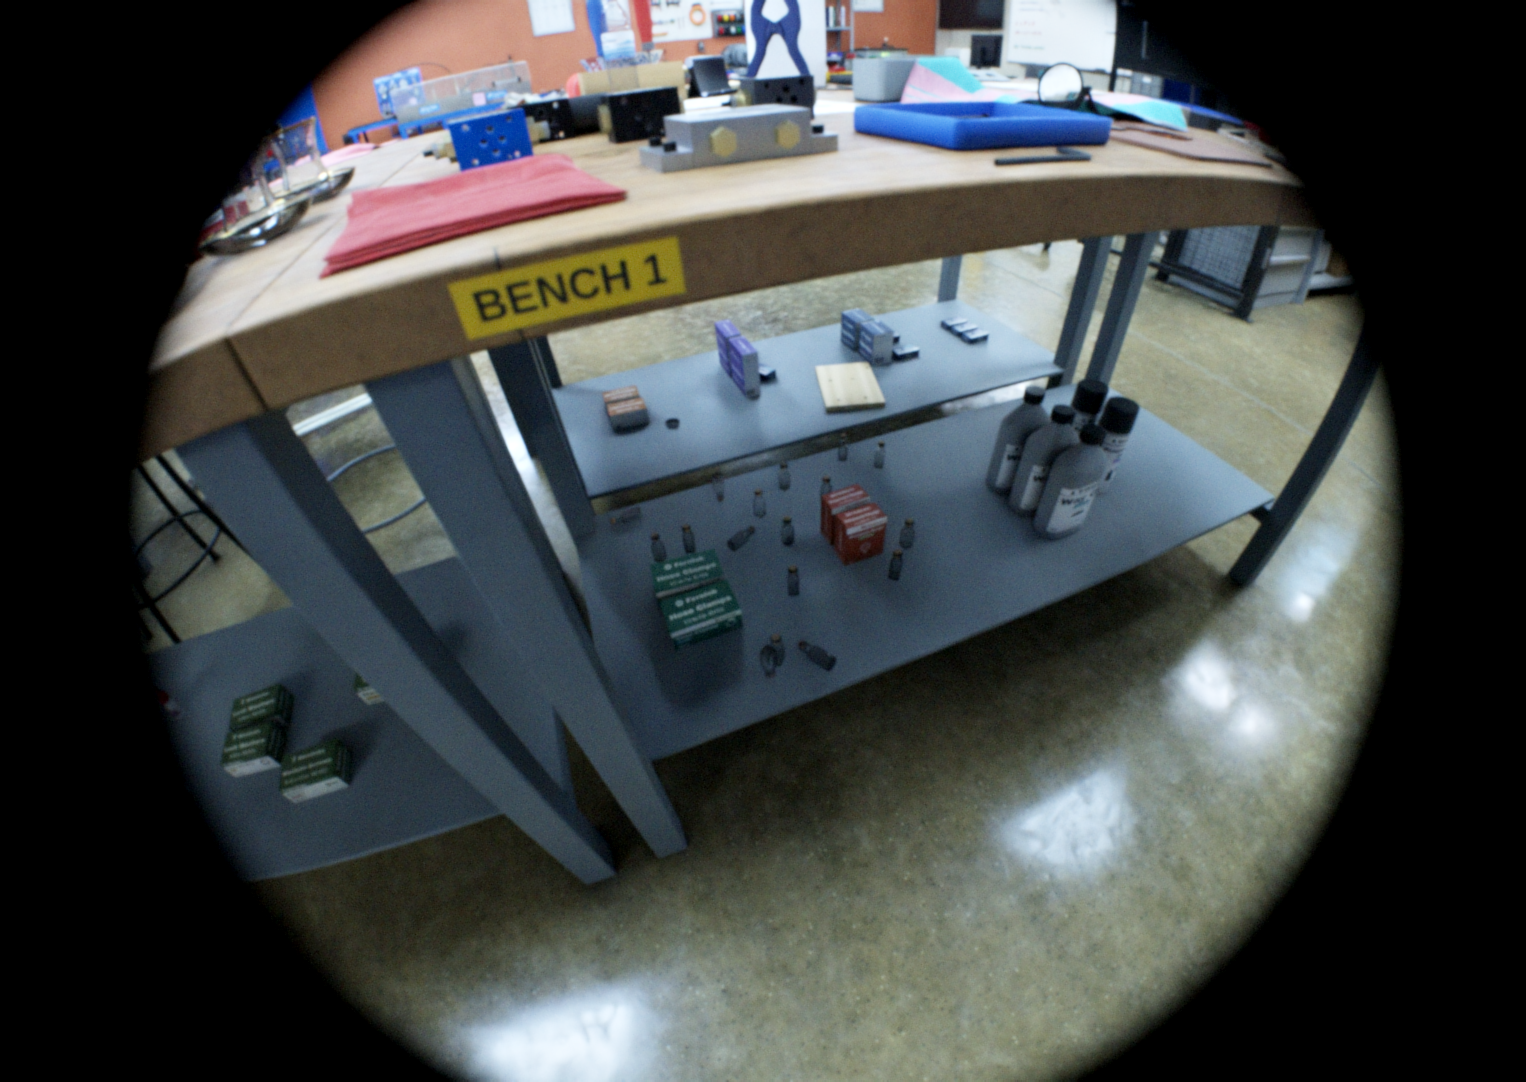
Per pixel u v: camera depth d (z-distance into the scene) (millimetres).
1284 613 1107
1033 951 721
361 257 254
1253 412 1696
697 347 2219
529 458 1709
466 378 325
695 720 807
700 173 347
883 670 855
